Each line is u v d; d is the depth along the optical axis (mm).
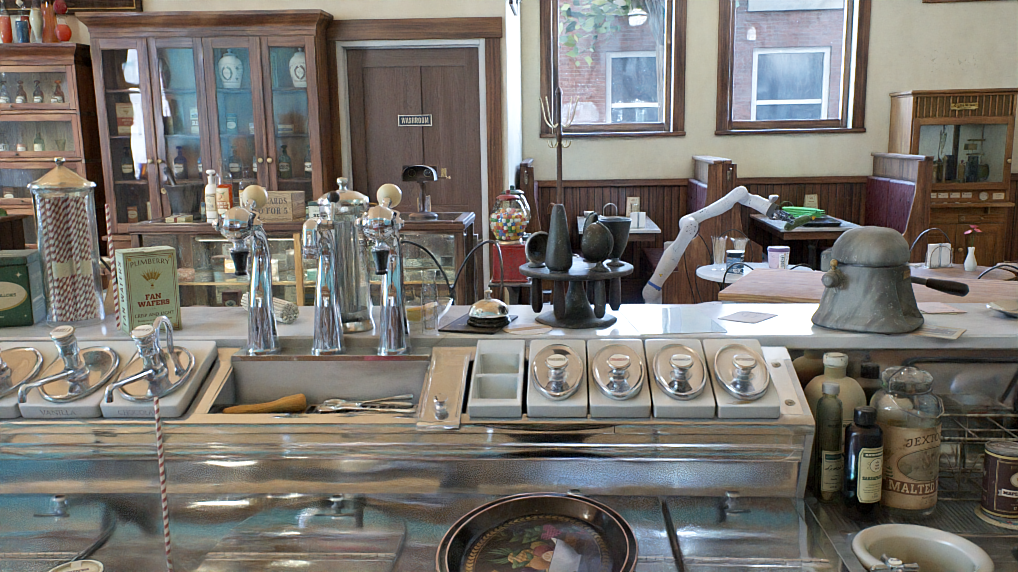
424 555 1434
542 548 1403
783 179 7591
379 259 1634
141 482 1694
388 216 1615
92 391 1648
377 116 5910
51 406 1621
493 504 1509
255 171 5758
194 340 1828
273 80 5645
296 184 5909
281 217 4355
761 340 1766
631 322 1887
